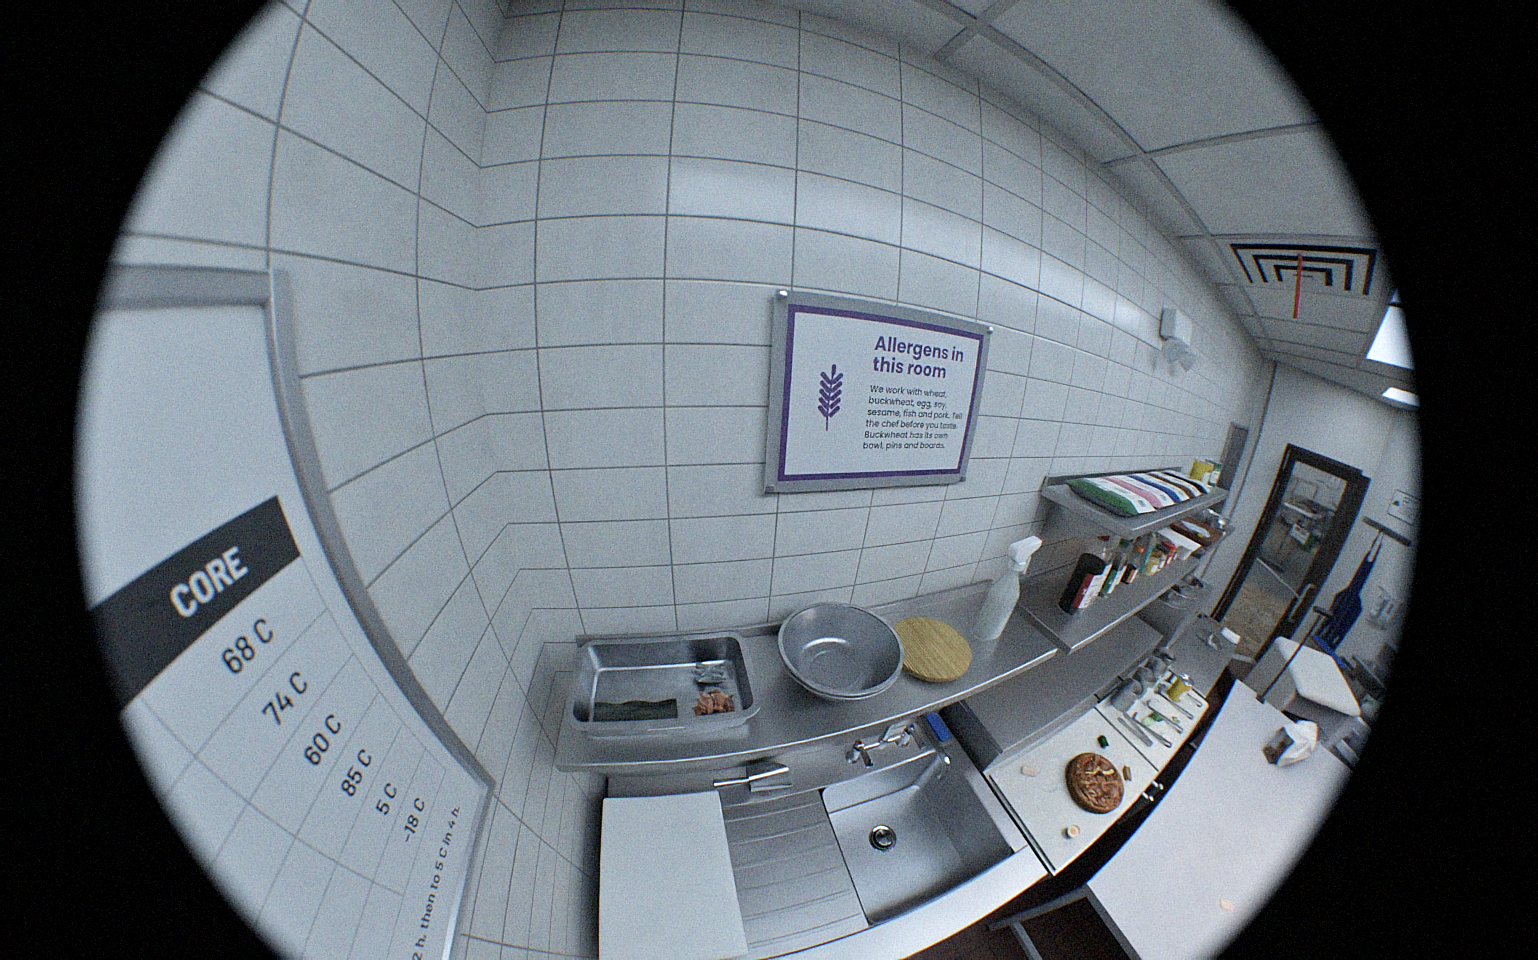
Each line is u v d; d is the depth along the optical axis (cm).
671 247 47.0
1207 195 38.3
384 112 15.9
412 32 13.3
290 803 8.2
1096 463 85.2
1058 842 55.9
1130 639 112.4
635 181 42.2
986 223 53.6
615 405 53.7
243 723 7.5
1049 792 72.0
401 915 10.9
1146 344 74.7
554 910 34.6
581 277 45.8
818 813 80.5
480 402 47.3
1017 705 95.8
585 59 32.3
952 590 84.5
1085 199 54.4
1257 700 67.5
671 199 44.3
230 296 8.3
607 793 87.7
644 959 33.0
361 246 19.6
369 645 21.3
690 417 56.8
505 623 50.9
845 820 96.1
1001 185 51.0
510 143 35.4
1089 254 59.9
